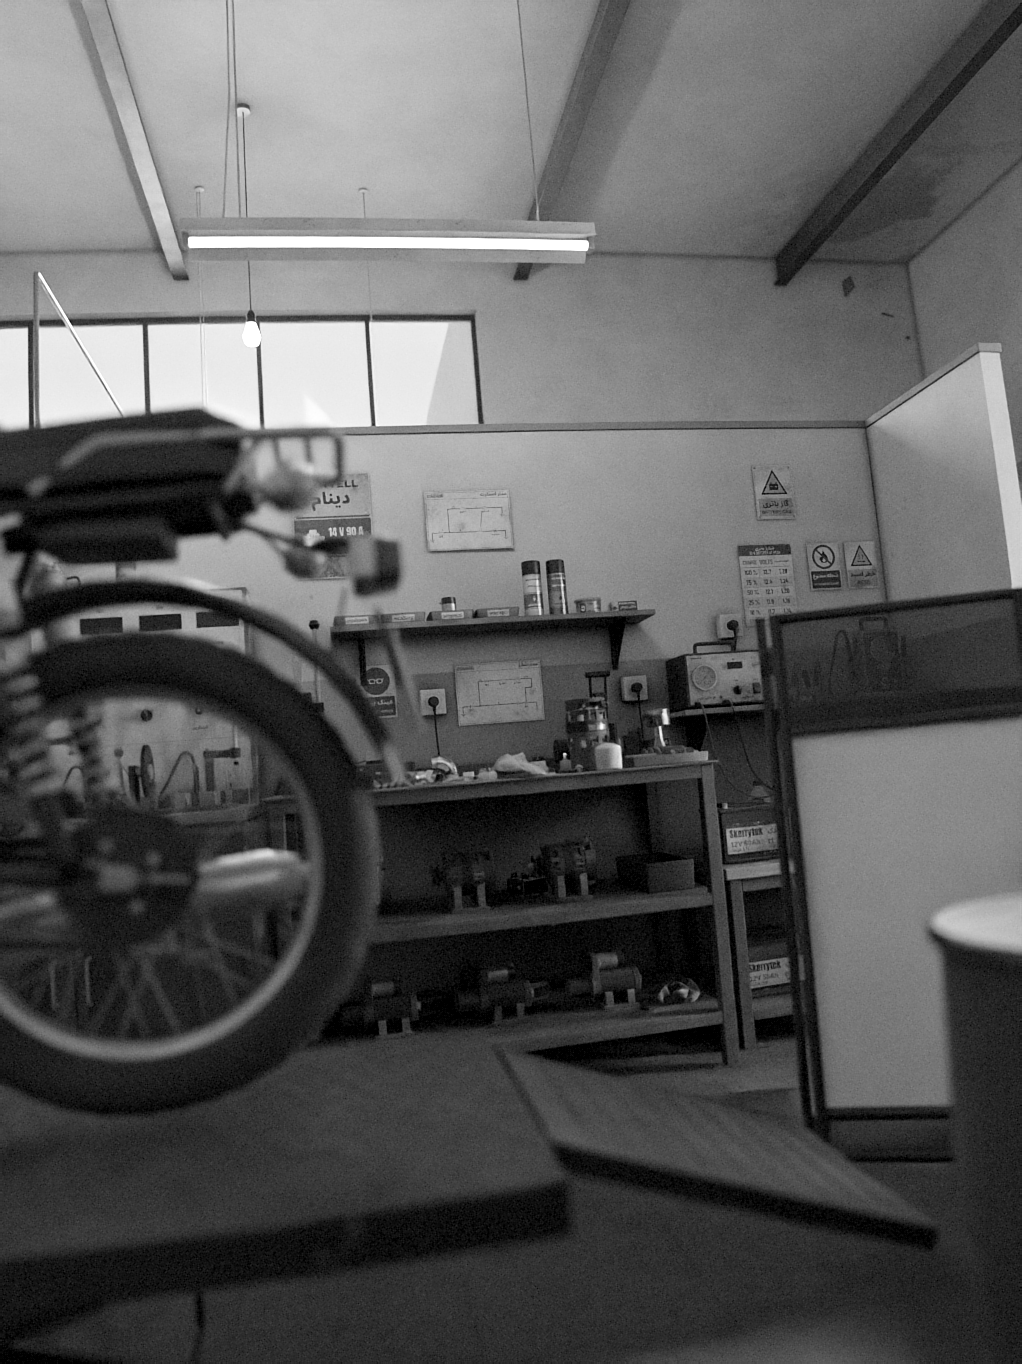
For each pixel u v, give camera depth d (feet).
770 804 10.025
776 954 9.933
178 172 16.280
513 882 10.160
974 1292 4.831
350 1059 4.602
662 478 11.478
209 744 9.748
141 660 3.795
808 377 20.902
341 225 9.102
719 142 16.737
